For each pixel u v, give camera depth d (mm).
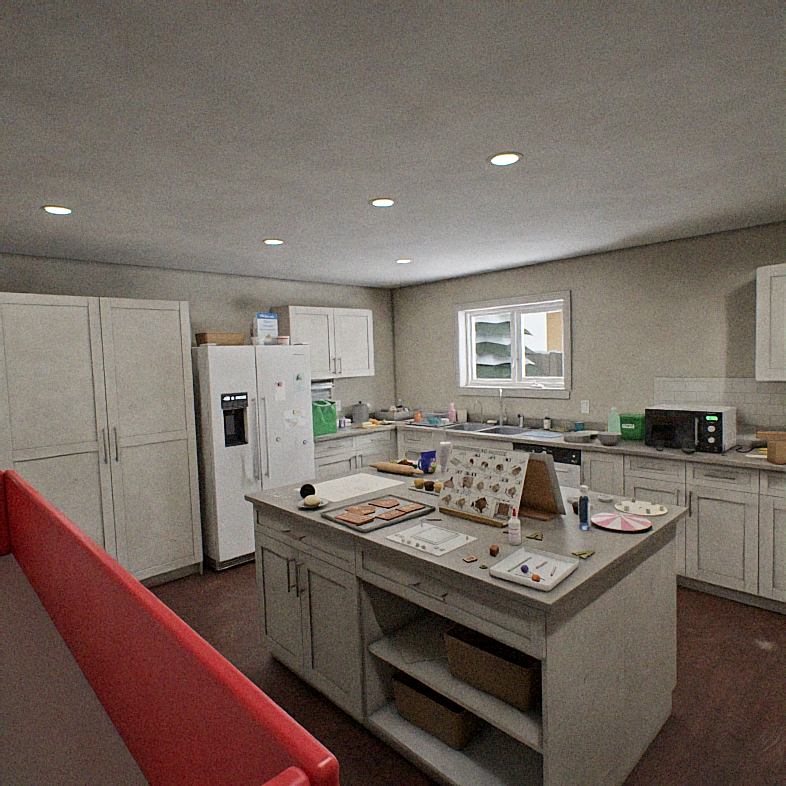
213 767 119
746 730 2165
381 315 5993
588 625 1695
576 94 1618
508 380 5163
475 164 2186
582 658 1670
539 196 2666
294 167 2150
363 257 4126
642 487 3572
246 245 3559
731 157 2205
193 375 4039
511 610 1576
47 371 3235
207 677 118
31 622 264
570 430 4553
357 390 5766
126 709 170
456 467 2365
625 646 1911
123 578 170
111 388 3484
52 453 3257
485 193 2586
